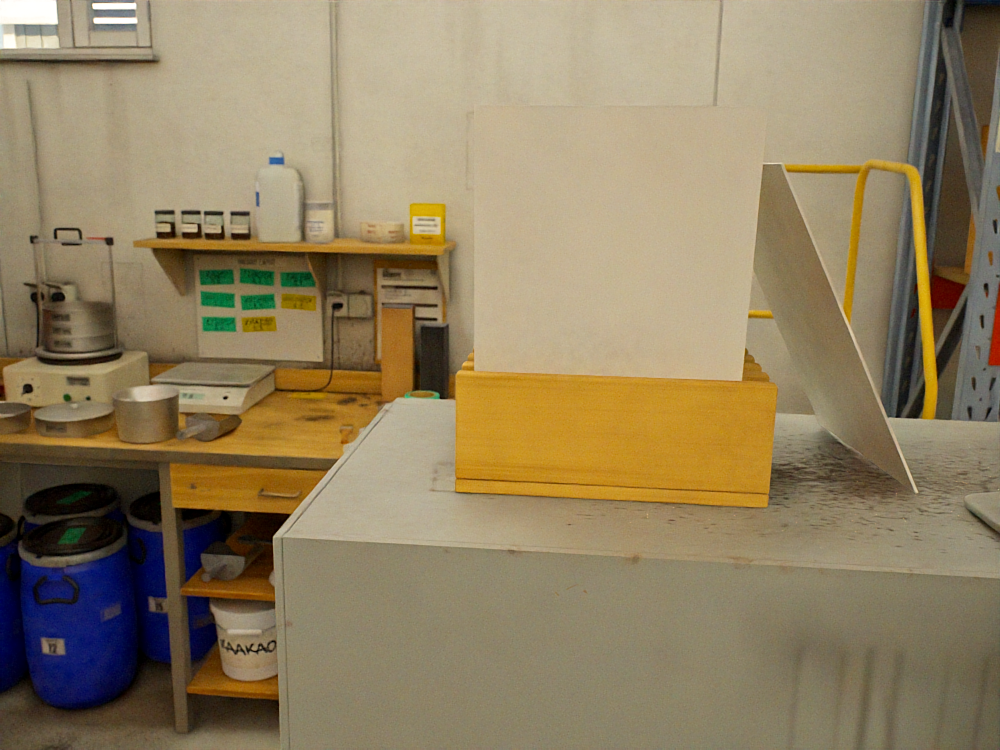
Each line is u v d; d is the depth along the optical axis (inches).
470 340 120.81
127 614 112.44
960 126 95.99
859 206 105.57
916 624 12.68
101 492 125.68
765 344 116.75
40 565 105.77
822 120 110.25
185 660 104.93
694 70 110.60
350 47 114.39
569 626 13.25
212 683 106.15
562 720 13.59
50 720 108.94
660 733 13.47
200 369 118.66
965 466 17.01
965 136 96.14
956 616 12.59
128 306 124.97
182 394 111.70
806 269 15.38
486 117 13.85
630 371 14.86
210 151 119.13
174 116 118.66
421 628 13.52
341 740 14.08
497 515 14.36
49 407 105.46
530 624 13.31
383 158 116.91
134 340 125.95
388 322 116.06
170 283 123.61
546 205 14.17
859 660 12.89
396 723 13.91
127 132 119.78
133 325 125.49
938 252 112.07
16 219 124.02
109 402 111.49
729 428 14.57
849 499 15.25
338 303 119.61
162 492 100.42
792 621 12.87
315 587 13.56
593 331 14.72
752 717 13.25
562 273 14.47
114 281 124.42
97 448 98.69
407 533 13.62
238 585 103.71
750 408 14.46
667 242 14.14
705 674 13.19
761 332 116.47
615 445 14.83
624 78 111.66
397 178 117.26
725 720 13.31
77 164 121.44
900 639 12.75
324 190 118.62
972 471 16.73
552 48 111.82
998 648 12.63
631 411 14.68
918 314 112.30
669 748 13.50
